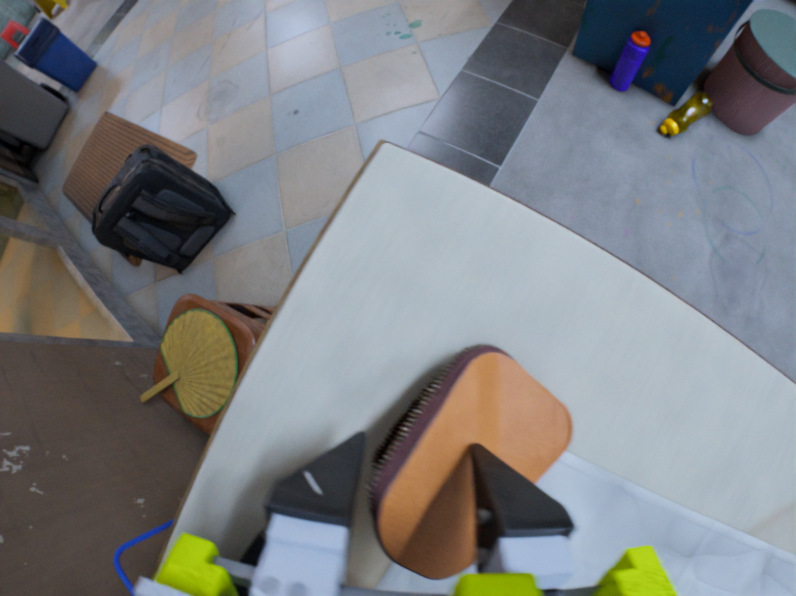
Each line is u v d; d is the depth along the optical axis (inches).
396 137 43.48
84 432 19.58
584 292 7.42
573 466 6.90
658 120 37.43
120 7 69.49
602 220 37.43
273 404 8.37
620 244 36.68
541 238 7.75
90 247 52.91
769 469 5.76
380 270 8.33
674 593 2.70
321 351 8.32
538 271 7.67
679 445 6.46
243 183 46.94
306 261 9.57
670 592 2.73
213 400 24.92
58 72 56.88
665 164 36.63
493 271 7.86
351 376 8.11
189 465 25.01
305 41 49.42
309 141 45.83
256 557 7.11
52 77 56.46
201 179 43.10
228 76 51.57
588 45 37.50
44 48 50.17
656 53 31.77
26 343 21.81
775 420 5.92
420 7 46.47
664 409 6.68
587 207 37.95
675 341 6.84
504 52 42.66
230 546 8.06
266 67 50.03
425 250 8.20
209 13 57.07
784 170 32.72
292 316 8.58
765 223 32.81
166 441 25.73
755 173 33.75
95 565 11.88
